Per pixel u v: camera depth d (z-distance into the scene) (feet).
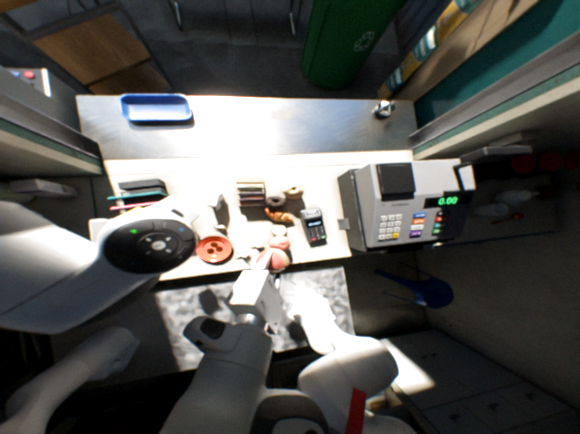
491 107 1.647
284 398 0.599
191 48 4.973
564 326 3.024
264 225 2.188
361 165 2.403
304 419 0.553
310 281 2.406
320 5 3.735
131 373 2.061
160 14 4.881
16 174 1.723
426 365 4.186
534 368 3.470
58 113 1.836
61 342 1.971
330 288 2.444
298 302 2.315
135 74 3.966
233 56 5.138
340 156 2.363
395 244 1.941
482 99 1.811
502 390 3.461
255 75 5.213
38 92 1.685
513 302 3.618
